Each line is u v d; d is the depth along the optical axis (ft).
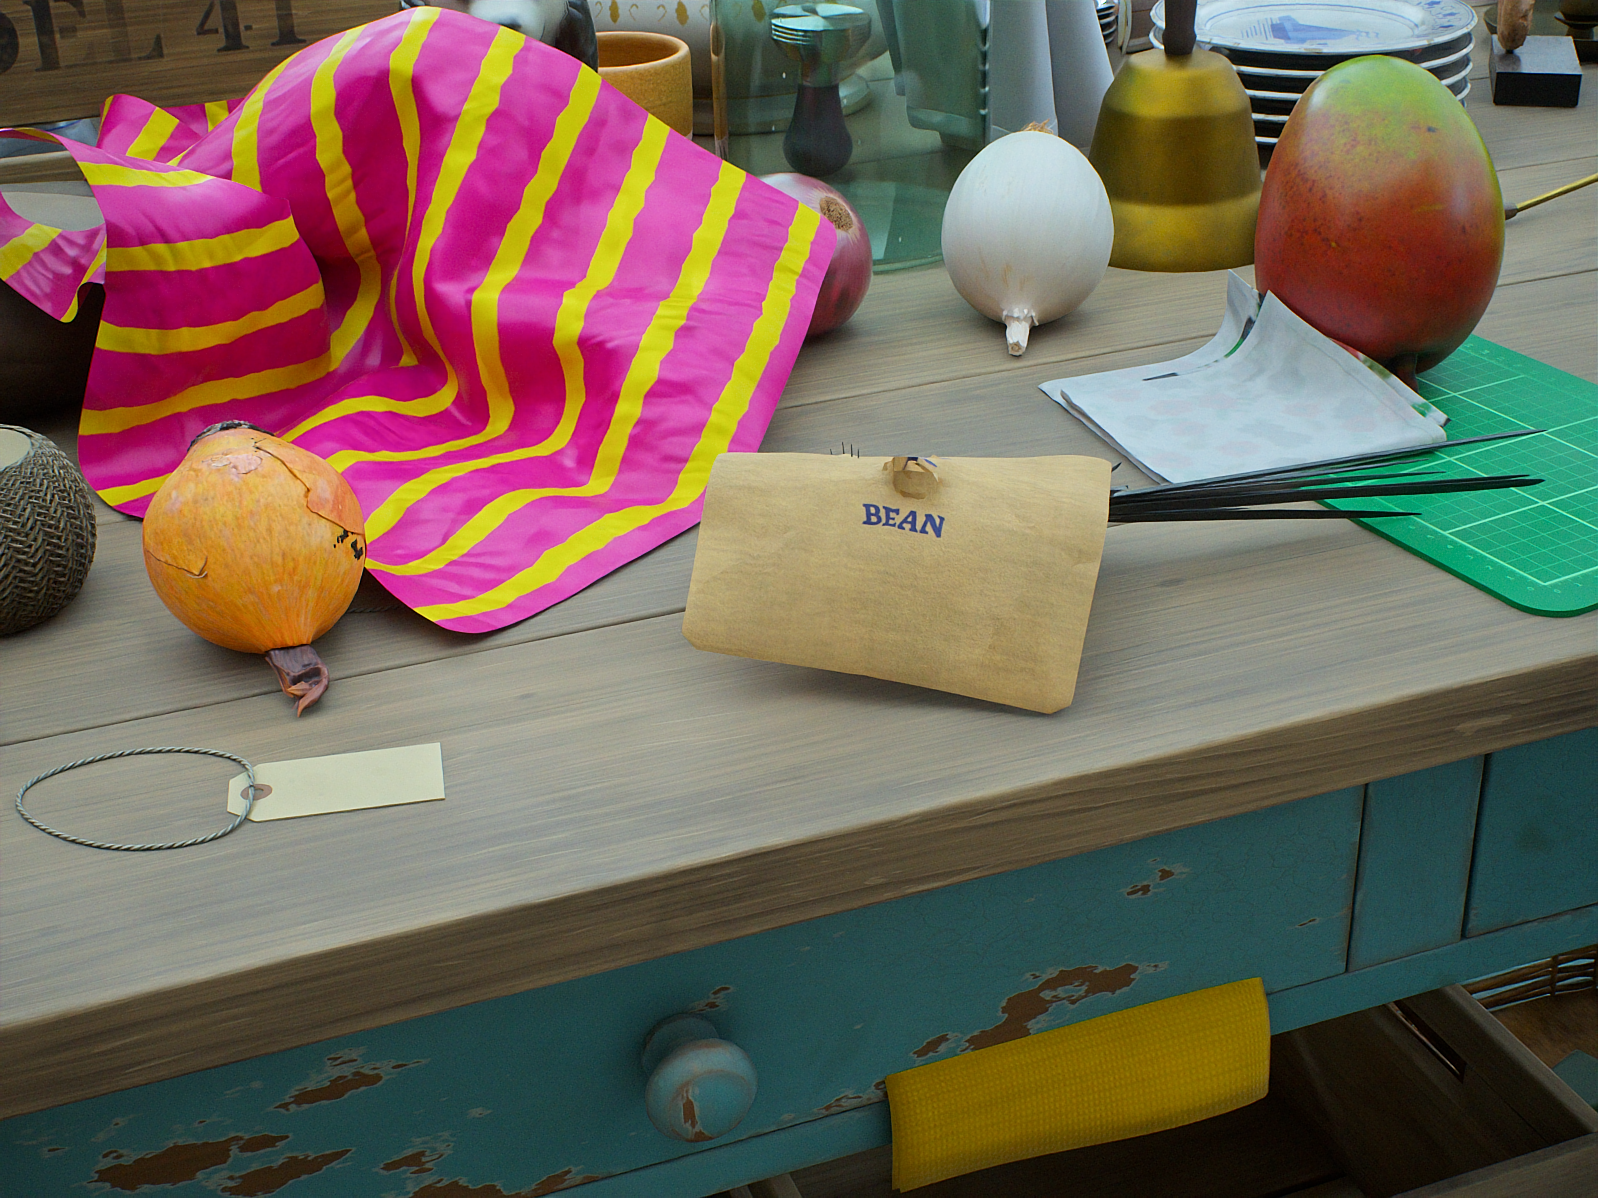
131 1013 1.954
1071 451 2.957
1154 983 2.562
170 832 2.180
